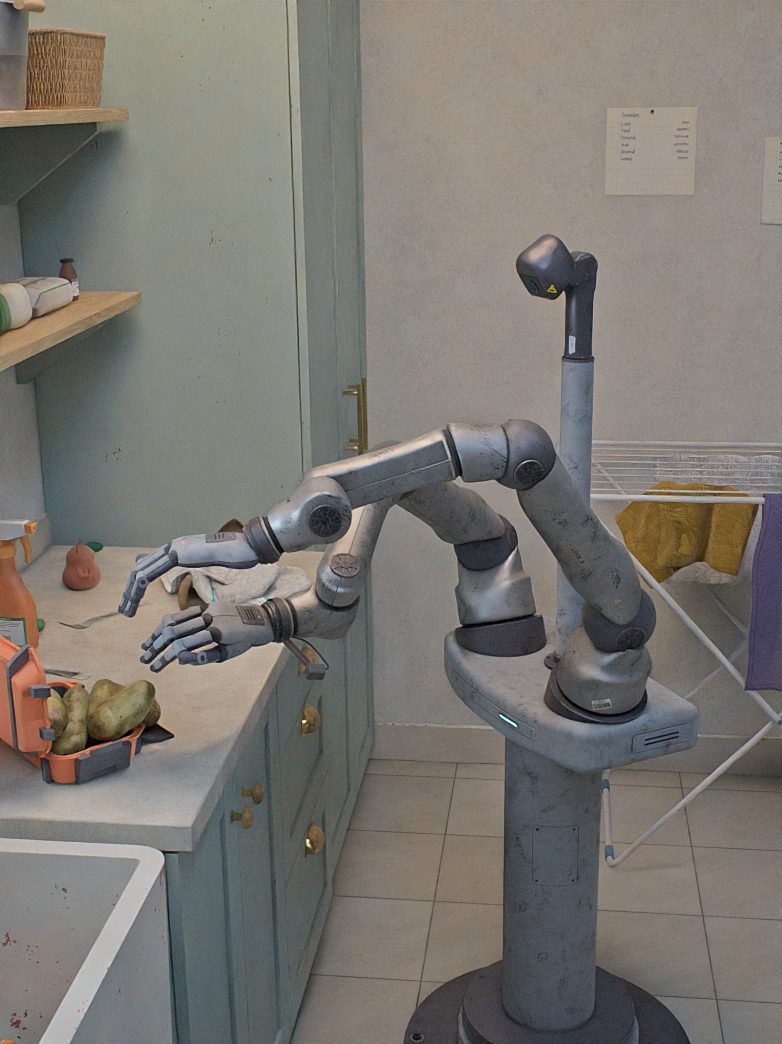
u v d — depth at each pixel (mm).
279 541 1786
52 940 1755
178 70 2564
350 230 3240
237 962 2106
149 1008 1656
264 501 2792
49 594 2566
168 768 1890
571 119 3286
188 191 2627
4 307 2158
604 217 3343
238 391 2731
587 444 2248
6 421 2648
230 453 2771
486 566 2460
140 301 2672
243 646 1906
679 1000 2795
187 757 1921
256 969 2283
